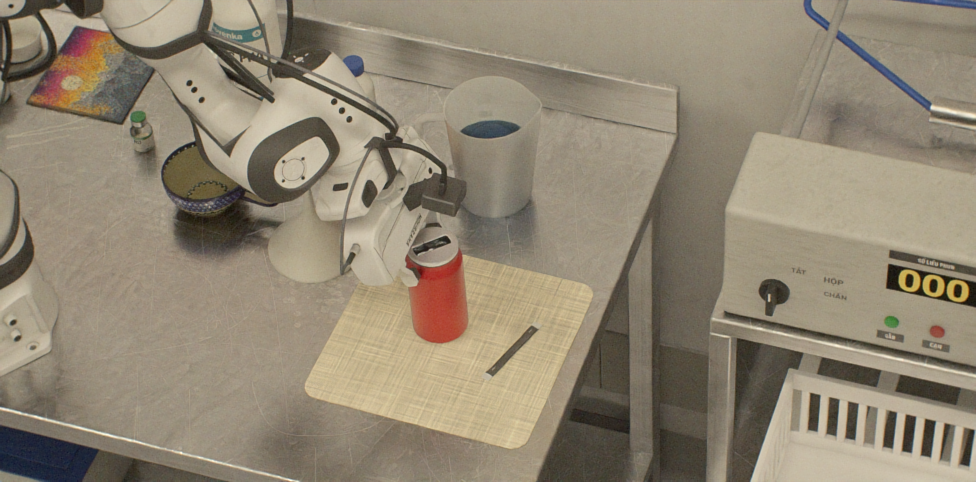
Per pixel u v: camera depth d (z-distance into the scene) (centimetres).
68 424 308.2
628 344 364.4
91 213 332.3
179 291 322.1
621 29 337.8
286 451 303.5
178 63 280.4
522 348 312.4
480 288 319.6
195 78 291.2
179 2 273.7
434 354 312.5
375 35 342.2
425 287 305.8
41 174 337.7
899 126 301.2
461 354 312.3
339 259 322.1
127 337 317.2
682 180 354.9
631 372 368.6
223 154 292.3
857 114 302.9
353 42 344.6
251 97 296.8
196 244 327.5
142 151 339.0
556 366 310.2
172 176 331.8
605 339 384.8
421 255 304.1
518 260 322.8
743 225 270.8
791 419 313.1
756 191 271.6
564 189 330.9
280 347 314.8
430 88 345.2
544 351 311.9
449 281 305.5
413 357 312.3
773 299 274.1
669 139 336.2
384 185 295.0
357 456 302.5
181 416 308.1
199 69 291.0
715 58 335.9
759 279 276.2
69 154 340.1
